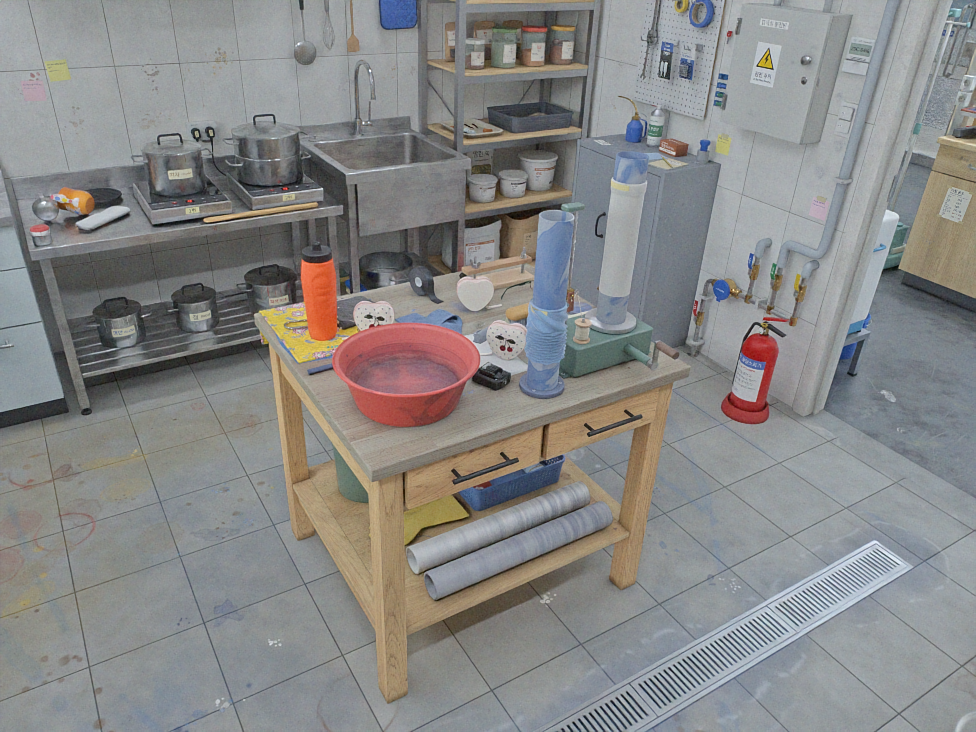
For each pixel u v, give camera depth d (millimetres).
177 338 3264
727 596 2349
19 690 1973
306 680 2033
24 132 2999
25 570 2326
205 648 2108
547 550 2110
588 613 2269
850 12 2661
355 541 2153
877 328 4004
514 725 1944
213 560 2392
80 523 2511
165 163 2914
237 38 3250
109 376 3296
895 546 2573
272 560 2403
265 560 2401
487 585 2031
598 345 1875
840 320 3037
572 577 2392
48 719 1906
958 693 2080
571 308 1874
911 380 3546
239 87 3343
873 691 2076
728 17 3096
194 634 2147
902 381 3535
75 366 2932
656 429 2056
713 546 2538
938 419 3267
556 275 1659
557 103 4175
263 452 2879
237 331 3340
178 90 3221
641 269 3417
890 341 3881
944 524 2681
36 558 2370
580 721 1986
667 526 2613
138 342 3204
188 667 2053
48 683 1994
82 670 2032
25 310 2741
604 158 3453
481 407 1760
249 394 3219
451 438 1650
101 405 3105
